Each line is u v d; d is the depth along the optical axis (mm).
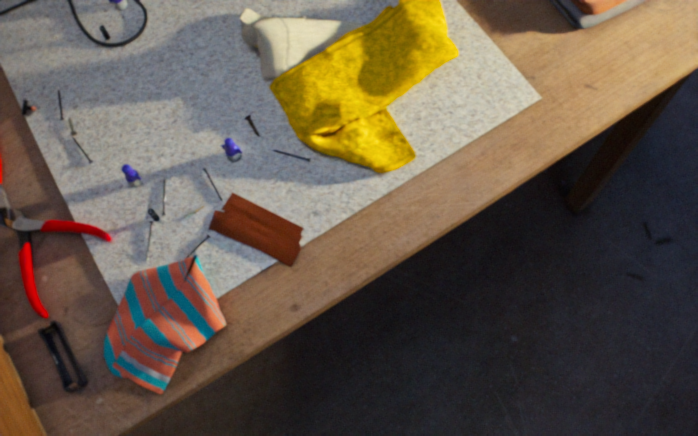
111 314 767
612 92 850
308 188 812
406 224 795
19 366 748
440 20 865
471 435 1469
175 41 893
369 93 837
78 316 767
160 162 830
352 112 817
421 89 855
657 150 1698
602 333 1538
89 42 898
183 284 760
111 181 823
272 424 1491
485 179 812
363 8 902
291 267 781
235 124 845
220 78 870
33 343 757
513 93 849
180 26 901
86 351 753
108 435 719
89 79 877
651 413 1468
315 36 857
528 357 1525
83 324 764
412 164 818
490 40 878
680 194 1654
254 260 782
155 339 737
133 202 812
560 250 1611
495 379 1510
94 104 863
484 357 1529
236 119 848
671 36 880
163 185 816
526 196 1664
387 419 1487
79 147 838
